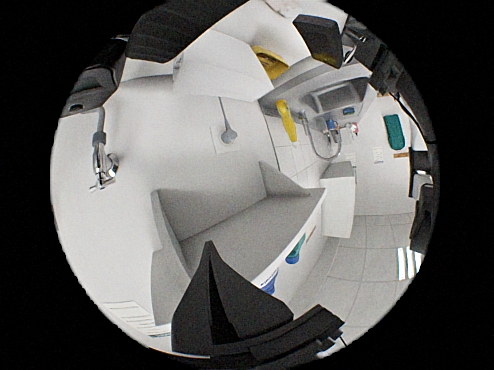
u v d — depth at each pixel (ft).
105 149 0.369
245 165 1.191
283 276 1.591
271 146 1.501
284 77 0.994
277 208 0.927
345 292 1.436
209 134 0.956
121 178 0.480
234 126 1.137
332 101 1.634
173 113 0.741
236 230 0.749
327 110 1.829
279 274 1.505
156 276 0.323
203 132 0.920
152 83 0.559
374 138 3.269
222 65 0.295
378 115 2.501
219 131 0.982
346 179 2.186
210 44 0.252
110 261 0.257
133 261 0.421
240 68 0.357
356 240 3.425
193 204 0.834
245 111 1.256
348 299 1.064
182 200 0.781
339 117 2.249
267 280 0.678
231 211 1.046
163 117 0.688
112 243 0.336
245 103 1.269
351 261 2.572
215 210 0.948
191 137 0.851
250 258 0.451
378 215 3.609
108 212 0.373
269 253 0.453
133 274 0.372
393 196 2.635
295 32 0.274
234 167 1.104
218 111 1.022
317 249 2.948
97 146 0.226
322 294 1.962
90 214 0.232
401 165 1.935
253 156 1.273
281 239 0.529
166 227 0.473
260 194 1.298
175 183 0.758
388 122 2.020
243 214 1.000
